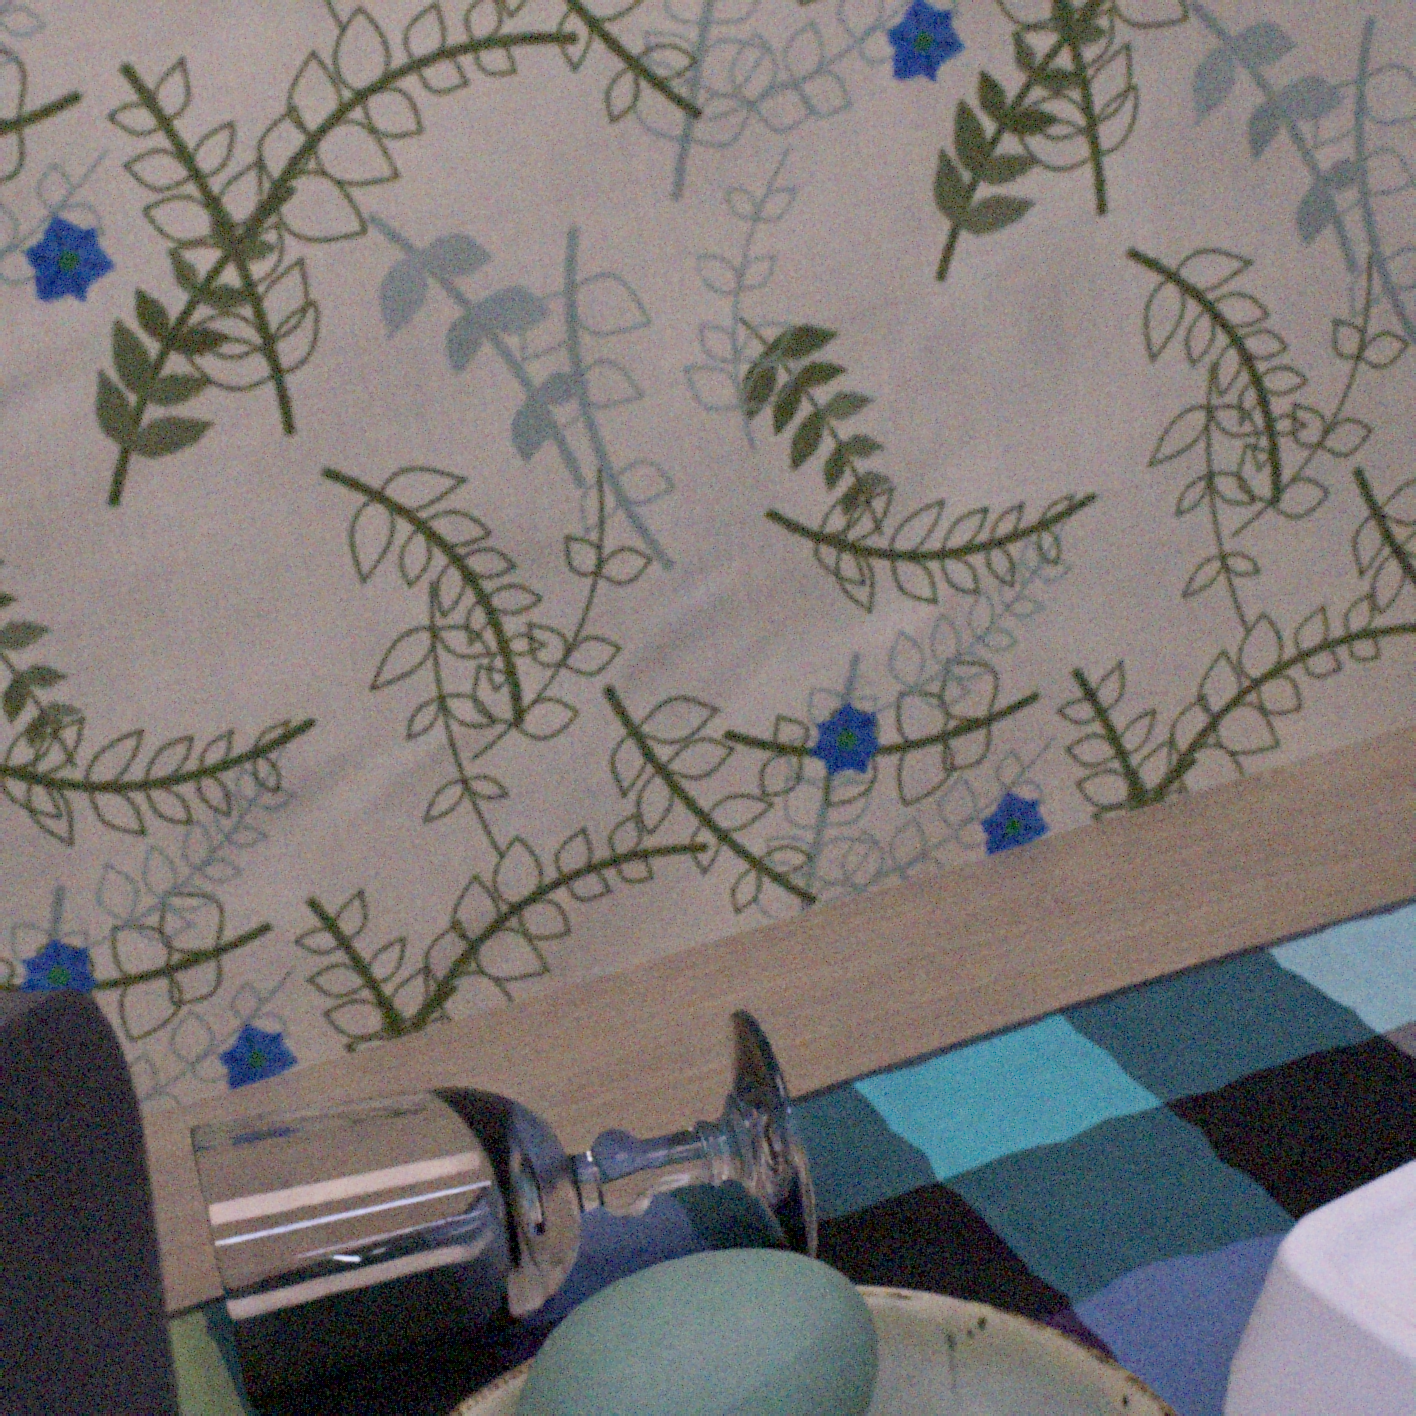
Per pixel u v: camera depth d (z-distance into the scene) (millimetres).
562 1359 558
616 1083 806
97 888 812
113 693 793
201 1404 706
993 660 862
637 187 783
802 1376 544
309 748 814
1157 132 818
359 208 765
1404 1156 703
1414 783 875
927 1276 696
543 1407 557
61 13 728
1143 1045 770
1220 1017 775
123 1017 827
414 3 751
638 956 865
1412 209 848
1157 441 852
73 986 820
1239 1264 675
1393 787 875
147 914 819
